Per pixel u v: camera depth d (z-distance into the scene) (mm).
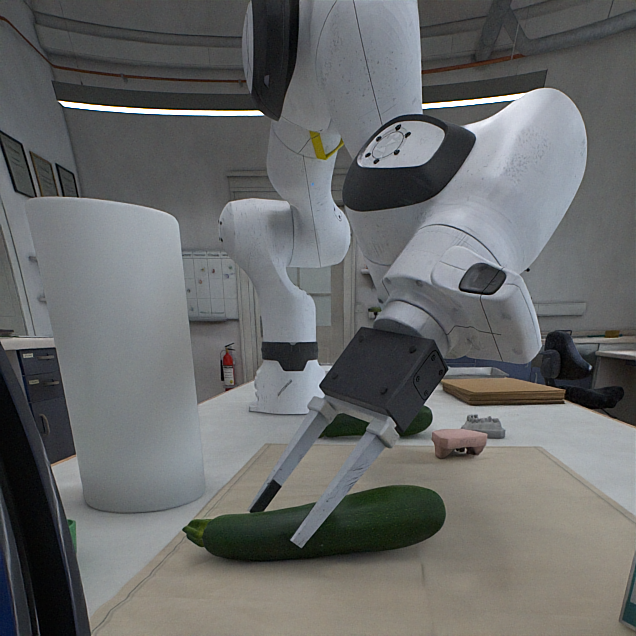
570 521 475
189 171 4910
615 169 4660
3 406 67
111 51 4650
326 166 848
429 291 366
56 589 63
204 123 4778
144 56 4632
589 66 4476
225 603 334
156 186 4976
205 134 4804
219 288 5218
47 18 4700
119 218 420
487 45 4273
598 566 388
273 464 676
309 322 1037
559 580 367
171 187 4967
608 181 4689
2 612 57
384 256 454
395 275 375
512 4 4389
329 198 929
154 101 3899
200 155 4860
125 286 435
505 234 373
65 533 64
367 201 418
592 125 4577
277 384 1059
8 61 4329
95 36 4641
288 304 1006
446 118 4619
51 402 3022
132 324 446
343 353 410
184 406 500
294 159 826
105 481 490
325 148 816
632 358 3882
